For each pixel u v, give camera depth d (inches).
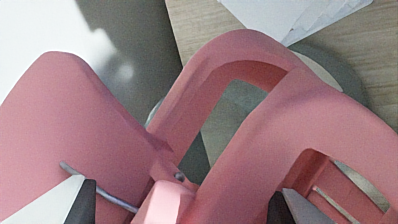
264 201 3.63
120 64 17.74
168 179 3.88
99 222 4.15
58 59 4.09
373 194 14.08
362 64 13.22
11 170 4.25
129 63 18.04
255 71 4.34
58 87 4.09
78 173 4.06
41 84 4.15
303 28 9.96
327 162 5.17
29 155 4.19
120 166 4.05
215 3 14.93
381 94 13.18
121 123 3.99
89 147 4.05
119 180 4.08
